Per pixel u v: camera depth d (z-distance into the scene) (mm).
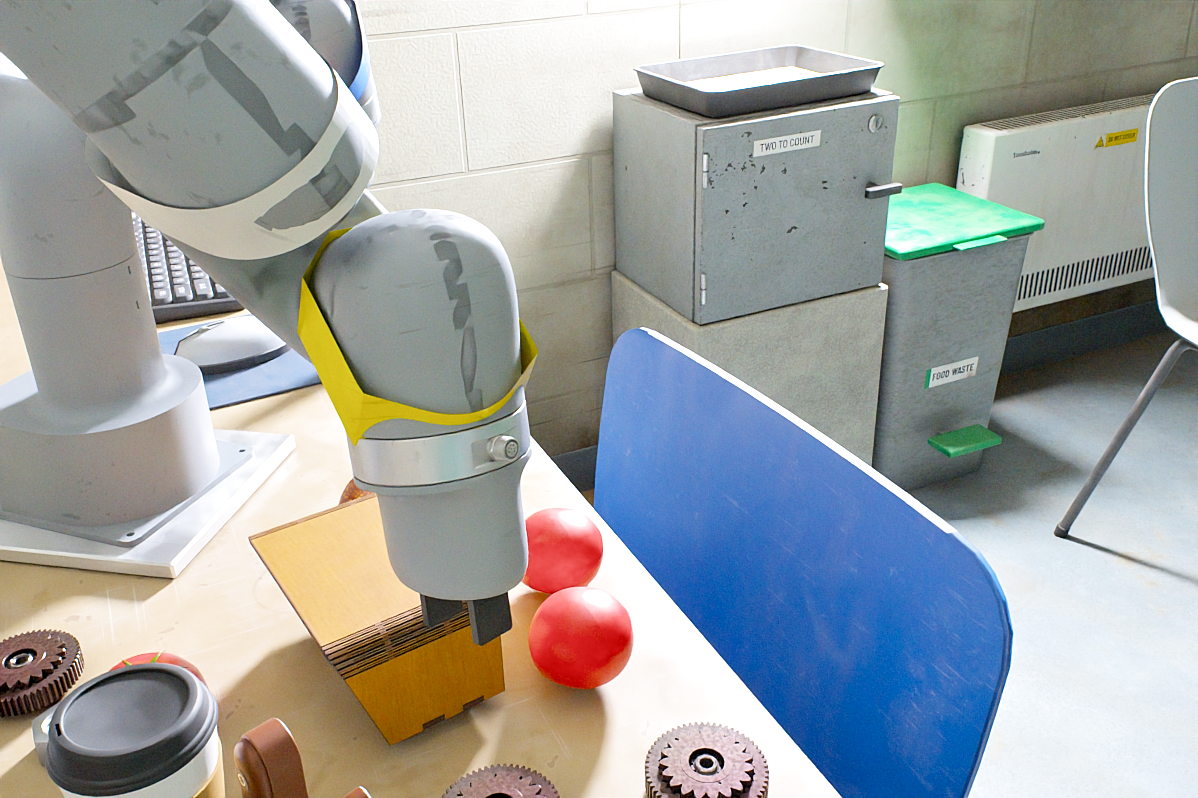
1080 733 1557
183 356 971
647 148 1764
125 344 721
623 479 948
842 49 2019
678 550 887
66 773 433
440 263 424
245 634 658
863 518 692
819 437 728
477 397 436
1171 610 1790
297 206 387
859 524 696
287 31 390
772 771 550
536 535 656
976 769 628
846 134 1710
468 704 579
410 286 419
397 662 542
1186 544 1950
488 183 1817
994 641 601
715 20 1884
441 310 423
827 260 1793
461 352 430
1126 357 2624
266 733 464
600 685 588
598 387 2075
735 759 532
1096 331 2632
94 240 687
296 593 568
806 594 750
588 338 2022
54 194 663
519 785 522
